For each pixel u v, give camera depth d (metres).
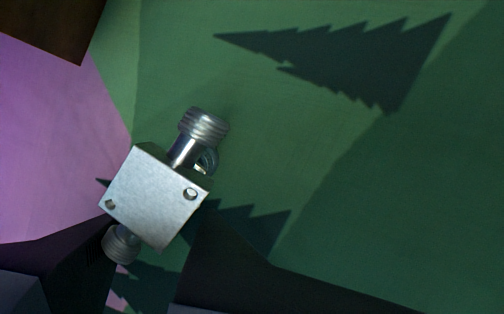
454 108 0.121
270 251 0.158
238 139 0.161
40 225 0.238
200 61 0.167
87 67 0.204
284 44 0.147
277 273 0.057
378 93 0.132
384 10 0.129
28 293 0.065
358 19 0.133
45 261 0.077
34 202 0.239
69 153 0.218
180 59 0.173
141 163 0.076
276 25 0.148
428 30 0.123
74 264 0.082
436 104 0.123
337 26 0.137
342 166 0.140
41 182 0.233
